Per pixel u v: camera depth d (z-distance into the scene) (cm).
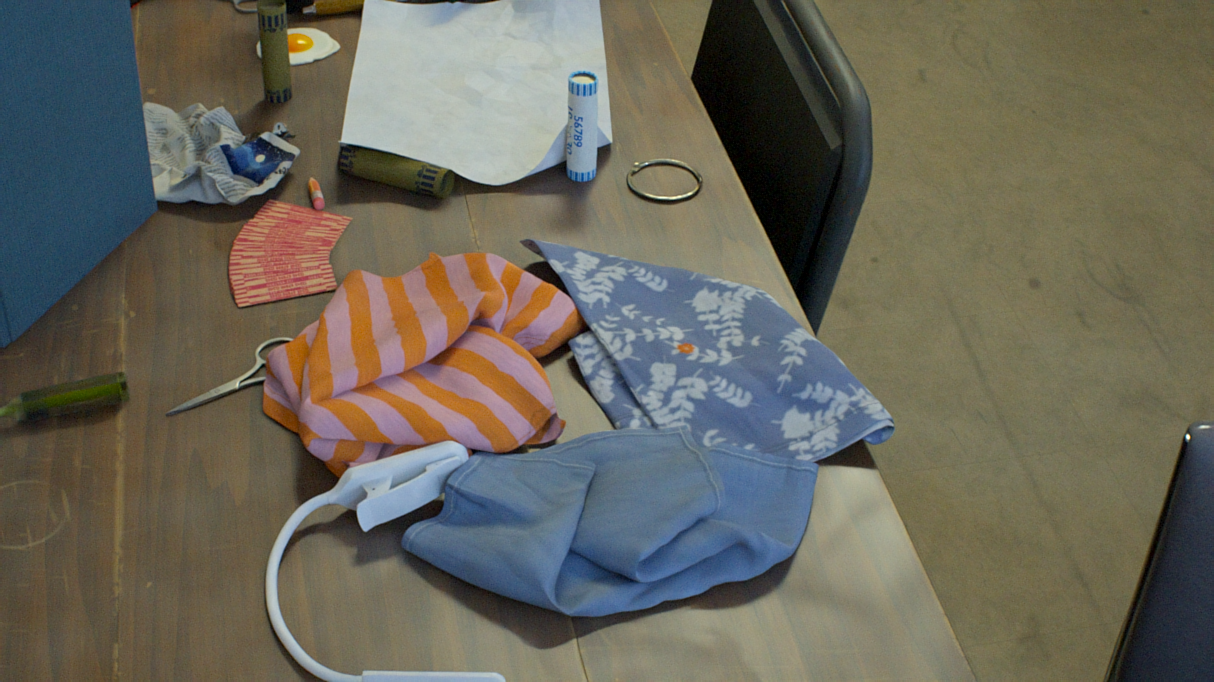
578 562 98.1
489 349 108.1
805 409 107.6
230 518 100.7
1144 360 241.6
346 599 95.9
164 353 112.7
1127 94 302.5
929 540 212.2
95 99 114.7
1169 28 324.2
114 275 119.4
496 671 92.1
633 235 124.6
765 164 142.7
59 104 111.0
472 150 133.0
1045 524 214.7
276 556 97.2
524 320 112.5
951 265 258.6
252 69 142.7
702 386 108.9
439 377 108.1
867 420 106.2
